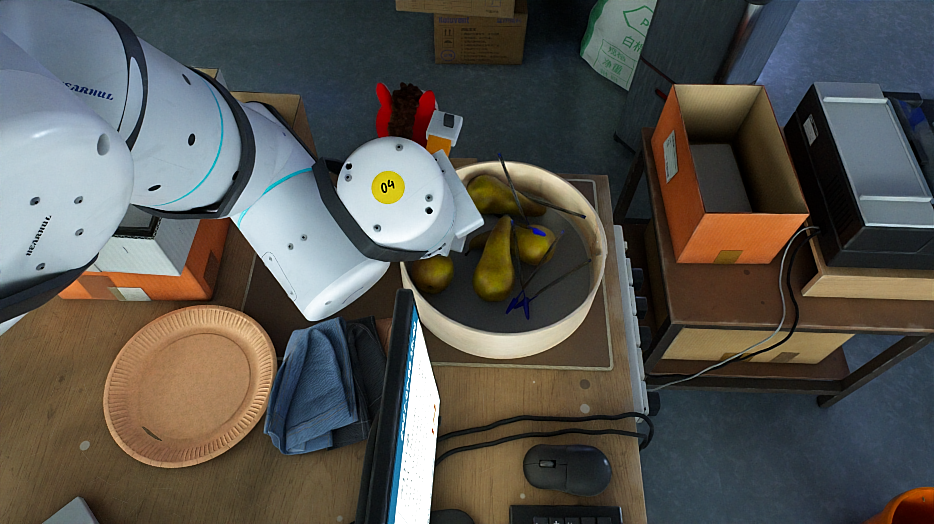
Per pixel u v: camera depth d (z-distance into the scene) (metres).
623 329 0.930
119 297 0.926
